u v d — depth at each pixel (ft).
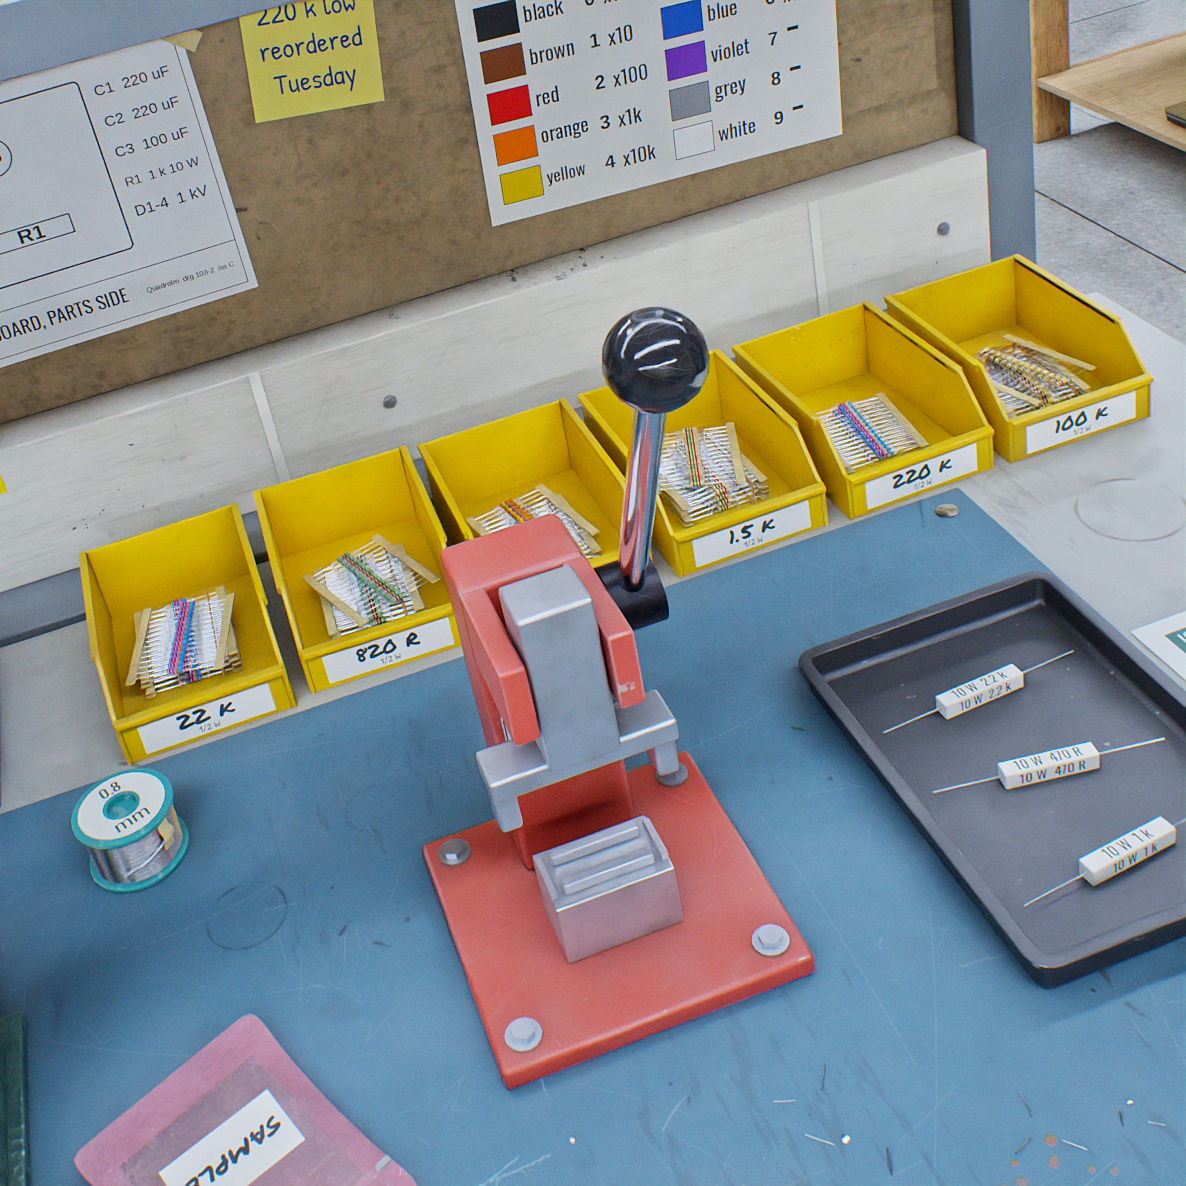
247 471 3.633
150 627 3.308
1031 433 3.269
